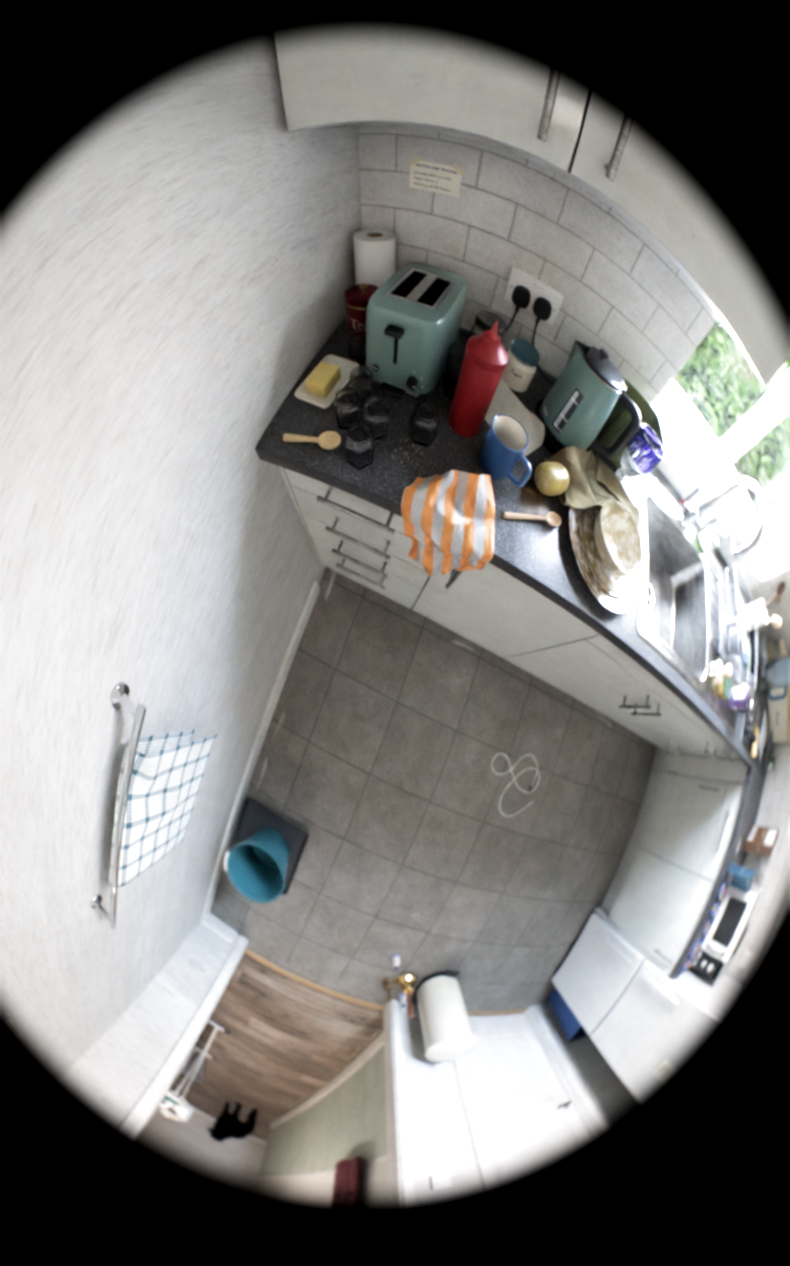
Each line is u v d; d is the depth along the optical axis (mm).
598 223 162
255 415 518
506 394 577
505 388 581
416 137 171
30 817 173
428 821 1244
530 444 550
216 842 1070
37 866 162
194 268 212
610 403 366
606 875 1080
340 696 1361
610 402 364
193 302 248
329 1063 850
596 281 289
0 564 129
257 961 1084
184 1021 434
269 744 1329
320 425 566
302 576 1178
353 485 541
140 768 395
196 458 416
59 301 78
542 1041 552
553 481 476
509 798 1243
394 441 553
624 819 1145
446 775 1281
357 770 1300
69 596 249
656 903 596
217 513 533
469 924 1115
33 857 159
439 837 1227
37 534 176
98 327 145
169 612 482
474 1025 846
